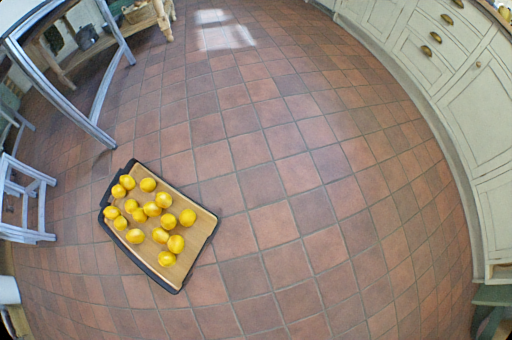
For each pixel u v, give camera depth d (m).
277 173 0.675
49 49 1.078
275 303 0.485
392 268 0.510
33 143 0.742
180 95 0.836
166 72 0.922
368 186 0.654
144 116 0.786
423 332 0.322
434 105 0.689
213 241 0.572
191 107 0.801
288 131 0.749
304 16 1.287
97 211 0.583
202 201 0.628
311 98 0.830
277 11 1.315
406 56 0.759
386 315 0.422
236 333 0.430
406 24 0.622
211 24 1.186
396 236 0.564
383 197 0.634
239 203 0.628
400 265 0.511
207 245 0.565
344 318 0.443
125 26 0.935
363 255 0.544
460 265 0.441
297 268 0.537
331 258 0.547
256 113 0.785
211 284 0.509
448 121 0.616
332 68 0.943
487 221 0.359
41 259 0.395
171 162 0.687
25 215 0.393
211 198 0.633
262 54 0.975
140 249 0.526
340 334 0.413
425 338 0.296
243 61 0.943
